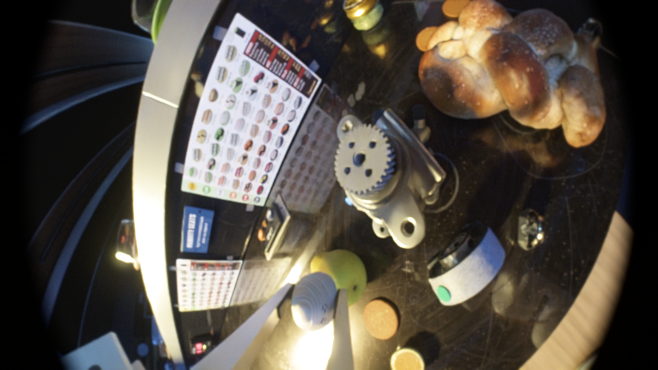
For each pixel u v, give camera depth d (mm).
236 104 261
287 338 257
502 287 82
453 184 140
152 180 199
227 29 193
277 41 254
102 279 1082
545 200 67
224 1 165
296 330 246
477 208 118
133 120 1846
